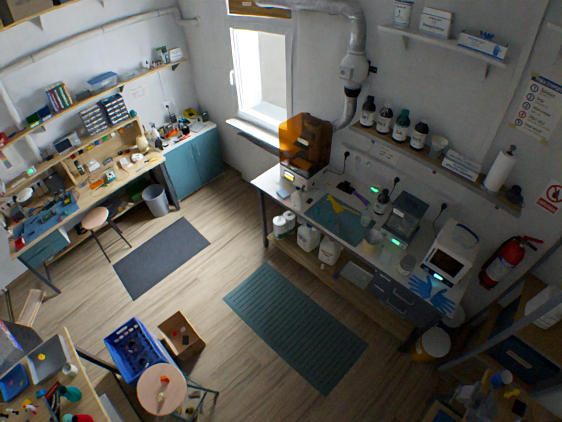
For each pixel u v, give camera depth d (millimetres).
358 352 2059
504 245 1372
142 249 2861
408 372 1904
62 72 2013
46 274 2649
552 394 1056
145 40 2431
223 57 2477
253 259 2737
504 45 820
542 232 1209
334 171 2231
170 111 3140
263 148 2701
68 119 2293
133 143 2915
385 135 1619
